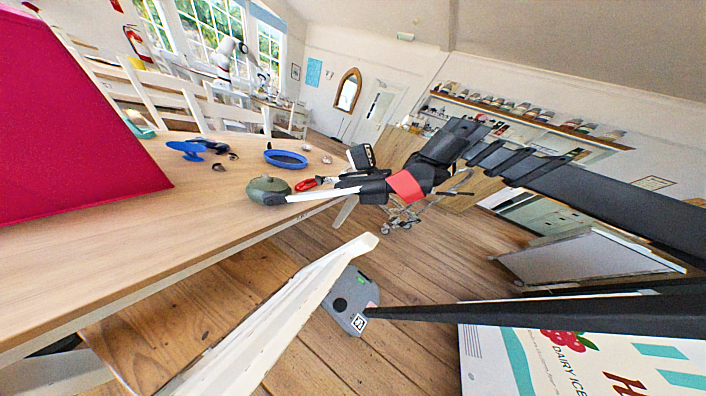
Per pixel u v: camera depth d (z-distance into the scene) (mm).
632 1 1175
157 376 263
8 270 156
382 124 3857
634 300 172
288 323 119
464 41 2240
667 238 145
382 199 241
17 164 167
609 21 1352
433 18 2044
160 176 284
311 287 168
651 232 149
